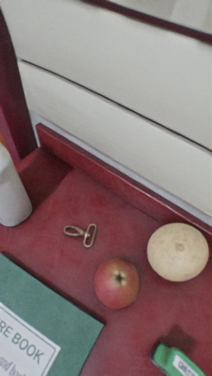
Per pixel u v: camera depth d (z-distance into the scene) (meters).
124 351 0.281
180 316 0.312
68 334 0.271
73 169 0.457
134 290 0.277
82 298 0.317
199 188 0.274
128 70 0.224
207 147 0.239
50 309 0.287
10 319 0.274
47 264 0.341
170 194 0.350
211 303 0.325
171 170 0.283
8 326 0.269
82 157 0.409
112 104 0.273
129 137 0.289
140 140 0.281
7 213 0.332
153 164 0.296
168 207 0.352
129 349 0.283
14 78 0.371
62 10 0.220
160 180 0.309
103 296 0.275
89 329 0.277
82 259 0.350
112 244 0.369
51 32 0.247
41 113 0.383
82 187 0.432
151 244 0.328
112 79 0.244
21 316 0.278
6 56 0.335
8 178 0.289
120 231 0.384
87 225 0.385
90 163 0.406
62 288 0.323
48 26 0.244
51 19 0.235
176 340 0.293
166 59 0.192
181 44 0.175
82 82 0.274
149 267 0.352
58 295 0.298
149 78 0.216
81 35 0.226
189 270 0.290
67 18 0.222
